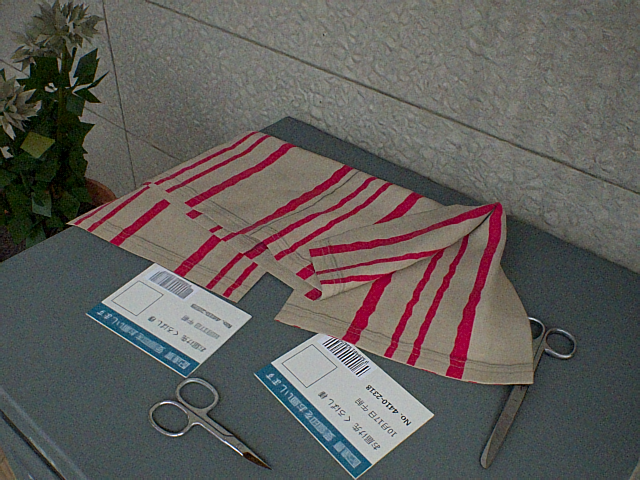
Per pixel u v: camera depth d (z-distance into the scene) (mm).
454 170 604
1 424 508
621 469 380
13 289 479
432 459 380
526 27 493
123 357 432
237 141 648
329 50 636
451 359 439
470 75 545
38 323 453
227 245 526
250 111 764
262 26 682
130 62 886
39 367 423
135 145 989
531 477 374
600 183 514
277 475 368
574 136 509
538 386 426
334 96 661
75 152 721
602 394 423
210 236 534
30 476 539
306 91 685
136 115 944
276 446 383
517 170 559
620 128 482
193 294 480
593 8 454
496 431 393
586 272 520
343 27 610
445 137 593
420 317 470
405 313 472
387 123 631
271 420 397
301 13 637
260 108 749
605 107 482
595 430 401
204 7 729
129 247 519
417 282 498
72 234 533
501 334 455
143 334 447
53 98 720
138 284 486
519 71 514
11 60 1139
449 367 433
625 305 491
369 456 379
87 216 550
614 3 444
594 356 449
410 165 638
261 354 439
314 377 423
